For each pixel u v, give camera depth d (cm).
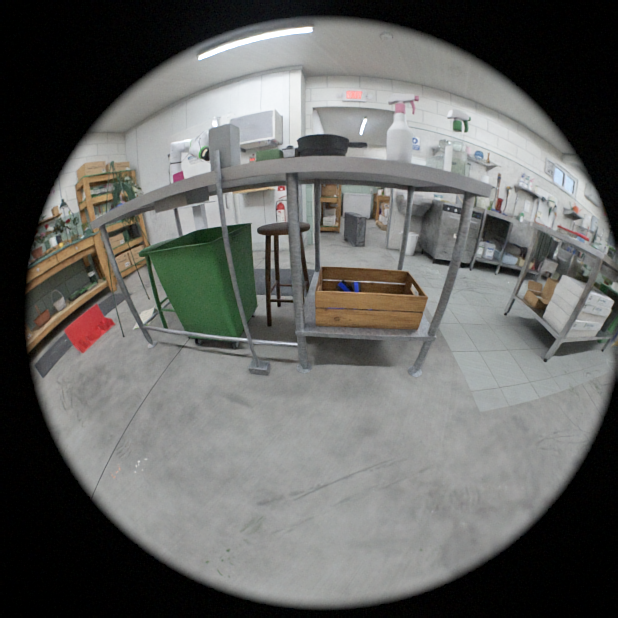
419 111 163.9
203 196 69.6
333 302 77.9
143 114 124.6
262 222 251.6
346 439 66.9
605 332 69.9
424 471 52.6
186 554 22.3
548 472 32.7
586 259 85.1
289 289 168.1
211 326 95.0
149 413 65.7
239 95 144.4
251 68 113.3
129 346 101.8
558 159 127.0
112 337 107.6
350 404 80.5
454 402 76.3
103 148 120.0
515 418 61.3
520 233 183.1
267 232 91.2
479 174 198.3
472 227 198.4
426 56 76.9
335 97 167.1
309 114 184.9
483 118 143.3
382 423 72.0
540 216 201.8
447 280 64.5
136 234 236.6
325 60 111.9
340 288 100.4
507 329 120.4
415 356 103.6
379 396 83.4
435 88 134.8
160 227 255.5
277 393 84.9
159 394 75.8
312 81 152.5
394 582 20.1
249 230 102.8
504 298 165.5
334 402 81.5
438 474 50.5
